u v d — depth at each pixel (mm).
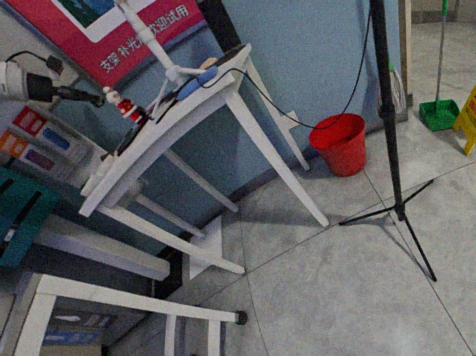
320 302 769
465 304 768
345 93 849
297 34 483
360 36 617
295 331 717
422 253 781
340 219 918
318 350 692
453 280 806
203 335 666
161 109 235
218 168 744
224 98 264
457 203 948
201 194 770
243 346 671
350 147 823
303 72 644
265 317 732
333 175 1025
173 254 824
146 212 550
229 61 278
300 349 689
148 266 604
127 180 196
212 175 745
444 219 914
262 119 714
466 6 2653
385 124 405
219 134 621
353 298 778
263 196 987
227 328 696
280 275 810
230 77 229
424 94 1358
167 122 195
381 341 714
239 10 281
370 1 170
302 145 976
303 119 849
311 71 660
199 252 537
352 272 820
